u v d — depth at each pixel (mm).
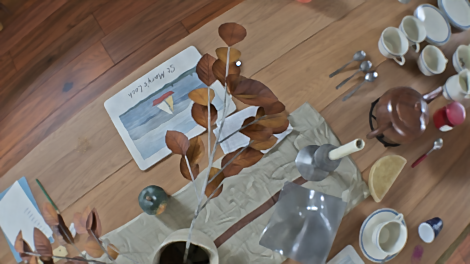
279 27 921
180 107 870
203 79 469
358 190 834
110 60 1708
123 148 855
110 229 814
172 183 839
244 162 474
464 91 788
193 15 1758
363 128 867
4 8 1674
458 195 829
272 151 853
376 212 806
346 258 797
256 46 909
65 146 854
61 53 1720
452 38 928
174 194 831
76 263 535
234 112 873
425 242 805
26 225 805
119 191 833
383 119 768
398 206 826
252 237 813
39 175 838
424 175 842
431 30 910
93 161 847
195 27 1743
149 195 787
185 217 821
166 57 902
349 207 825
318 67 899
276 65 899
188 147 511
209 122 459
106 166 845
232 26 427
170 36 1733
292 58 903
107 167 845
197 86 881
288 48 909
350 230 816
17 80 1691
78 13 1769
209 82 471
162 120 864
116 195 831
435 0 956
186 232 706
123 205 827
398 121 735
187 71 889
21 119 1647
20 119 1647
